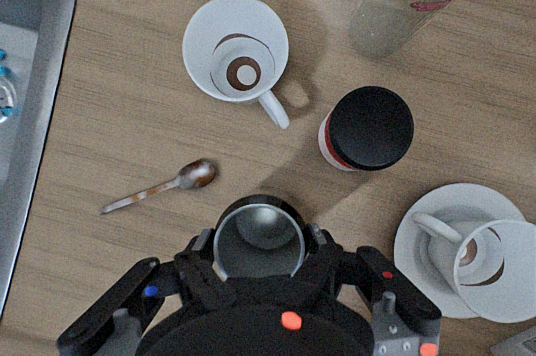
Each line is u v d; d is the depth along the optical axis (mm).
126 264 287
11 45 435
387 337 96
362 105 201
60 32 275
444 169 283
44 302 288
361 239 285
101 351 94
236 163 283
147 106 280
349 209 284
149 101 280
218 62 270
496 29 277
